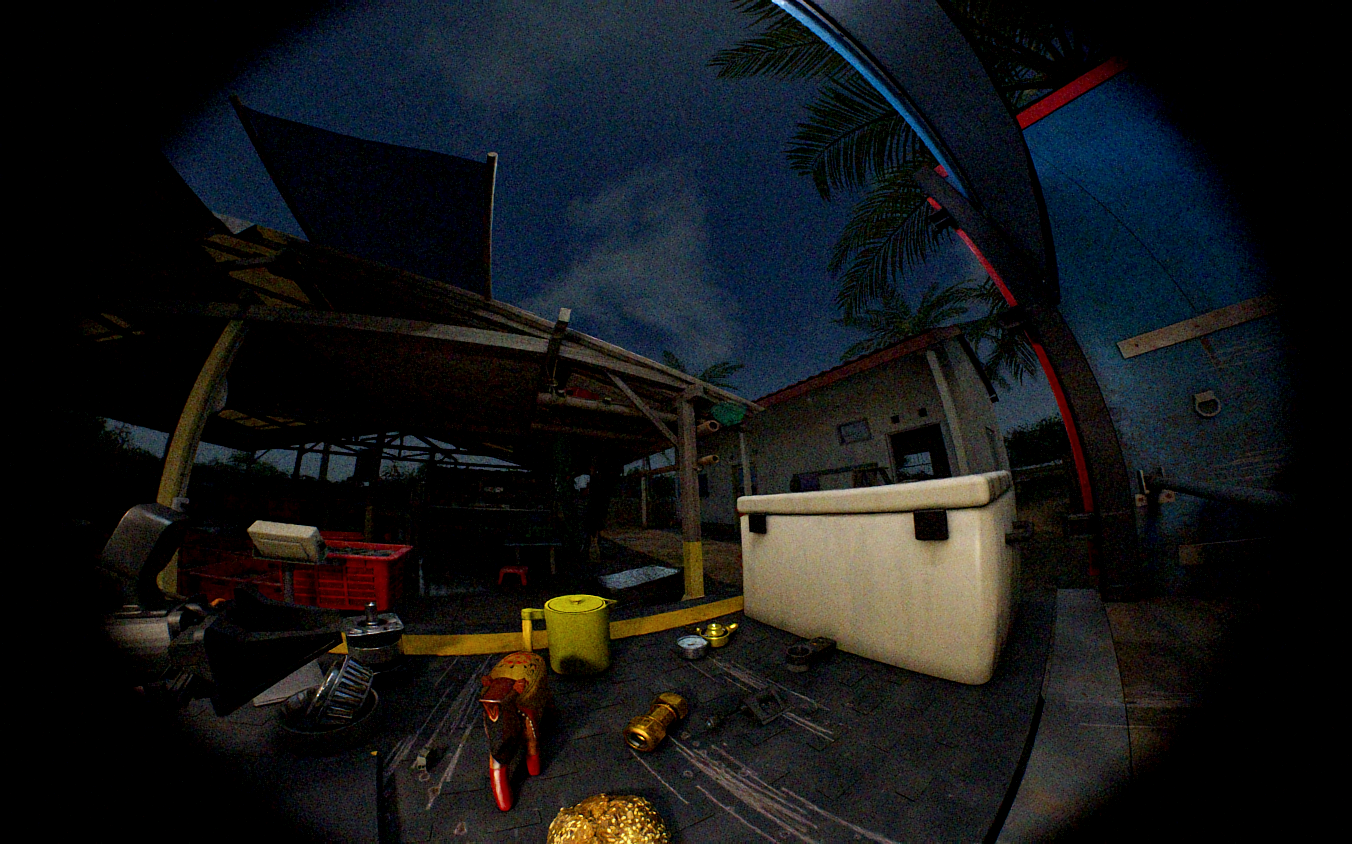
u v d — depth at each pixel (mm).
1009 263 517
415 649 374
